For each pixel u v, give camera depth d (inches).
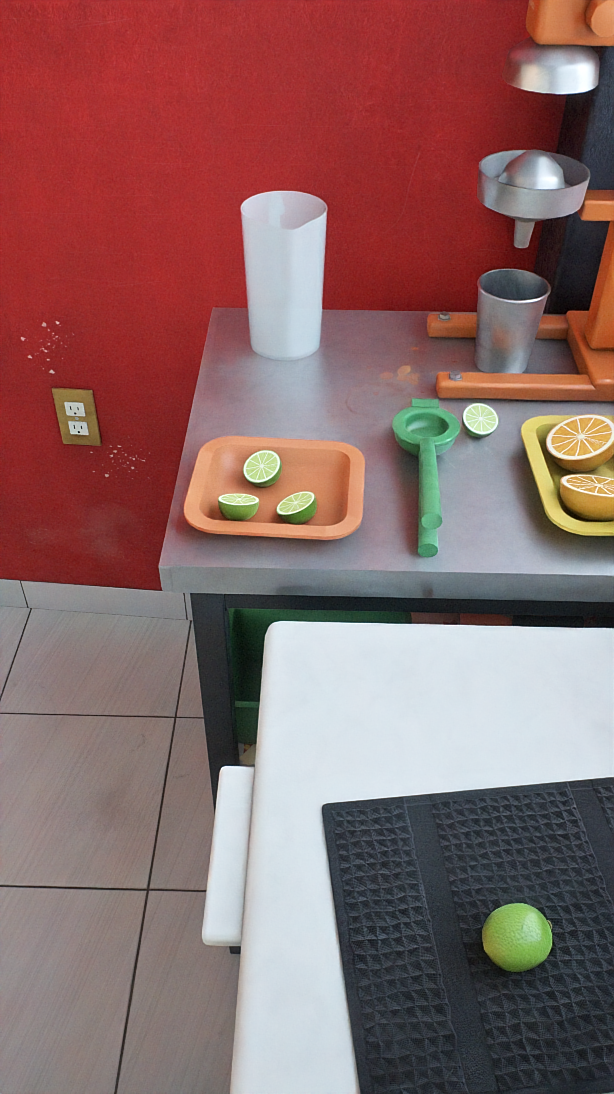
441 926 23.90
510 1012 22.32
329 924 24.02
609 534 33.05
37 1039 51.06
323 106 47.33
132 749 65.52
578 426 37.24
